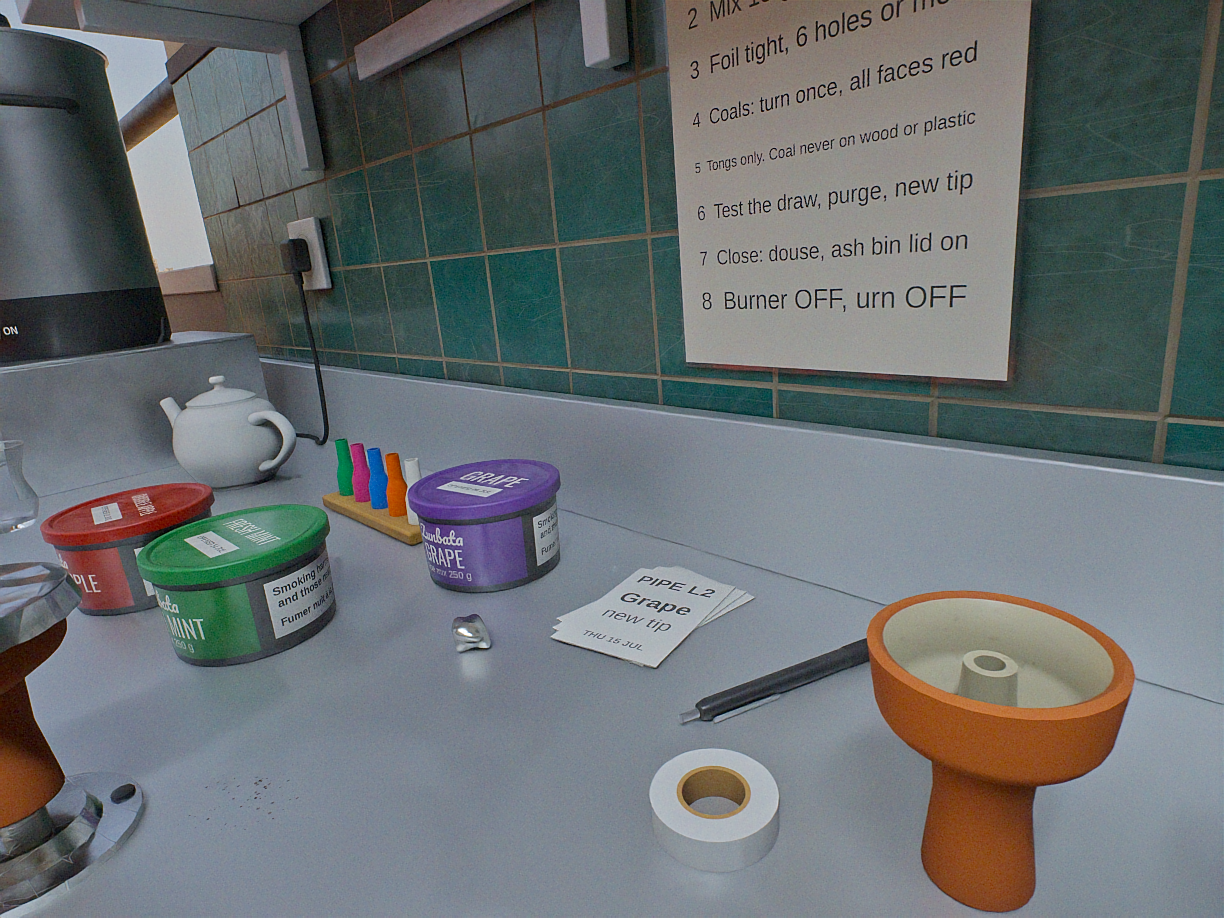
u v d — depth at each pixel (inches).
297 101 30.81
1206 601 11.98
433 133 25.72
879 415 16.18
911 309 14.84
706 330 18.80
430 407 29.19
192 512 20.05
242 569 15.66
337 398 35.69
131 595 19.34
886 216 14.73
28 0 25.76
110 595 19.21
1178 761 11.06
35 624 10.00
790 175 16.02
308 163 31.47
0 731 10.48
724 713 12.99
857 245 15.32
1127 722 12.00
